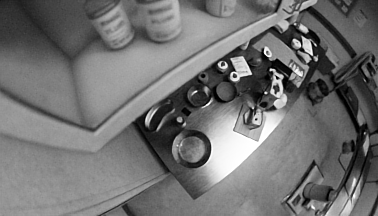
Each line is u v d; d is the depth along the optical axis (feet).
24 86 0.191
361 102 4.069
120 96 0.596
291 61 2.773
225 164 2.219
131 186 1.179
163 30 0.467
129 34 0.386
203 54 0.745
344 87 4.796
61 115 0.392
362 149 1.923
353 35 2.865
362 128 2.248
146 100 0.736
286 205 4.068
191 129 2.228
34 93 0.239
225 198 4.518
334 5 2.899
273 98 1.745
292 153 4.839
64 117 0.411
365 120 3.943
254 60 2.605
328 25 4.118
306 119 5.254
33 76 0.208
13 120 0.176
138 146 2.260
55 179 0.437
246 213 4.219
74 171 0.635
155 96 0.768
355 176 1.728
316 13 4.346
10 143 0.218
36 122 0.279
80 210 0.478
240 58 2.821
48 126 0.340
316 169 4.221
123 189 1.022
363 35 2.157
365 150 1.815
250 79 2.705
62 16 0.182
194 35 0.601
